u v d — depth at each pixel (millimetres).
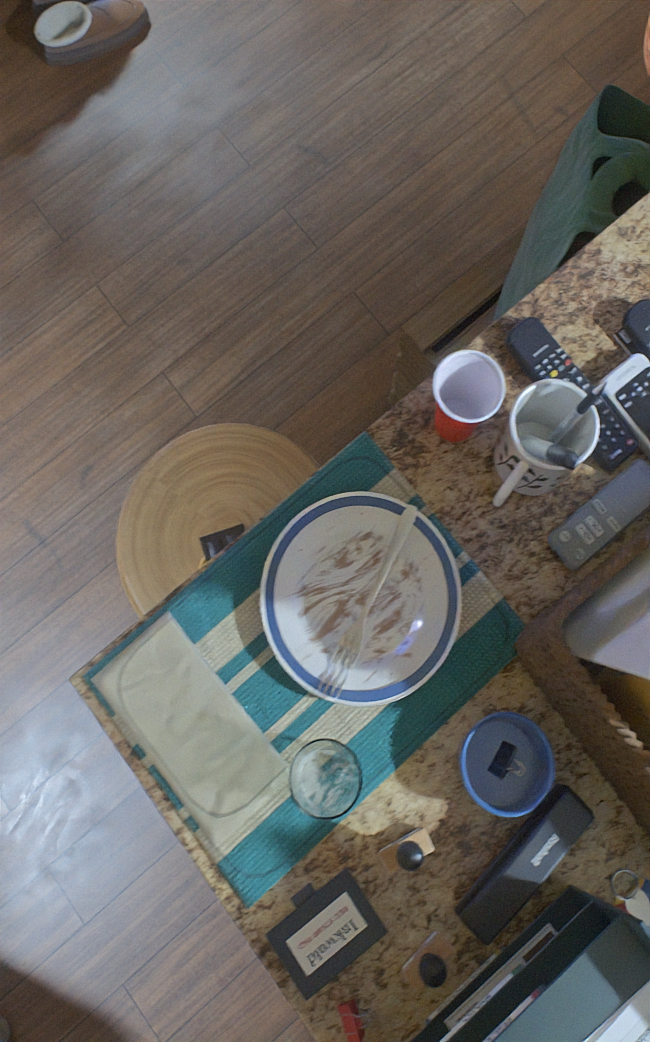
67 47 2068
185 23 2138
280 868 856
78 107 2091
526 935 837
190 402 1936
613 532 913
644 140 1346
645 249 996
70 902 1723
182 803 869
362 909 838
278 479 1256
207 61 2116
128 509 1246
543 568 921
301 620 899
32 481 1900
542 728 887
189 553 1235
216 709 886
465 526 930
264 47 2124
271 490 1254
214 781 870
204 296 1989
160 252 2012
